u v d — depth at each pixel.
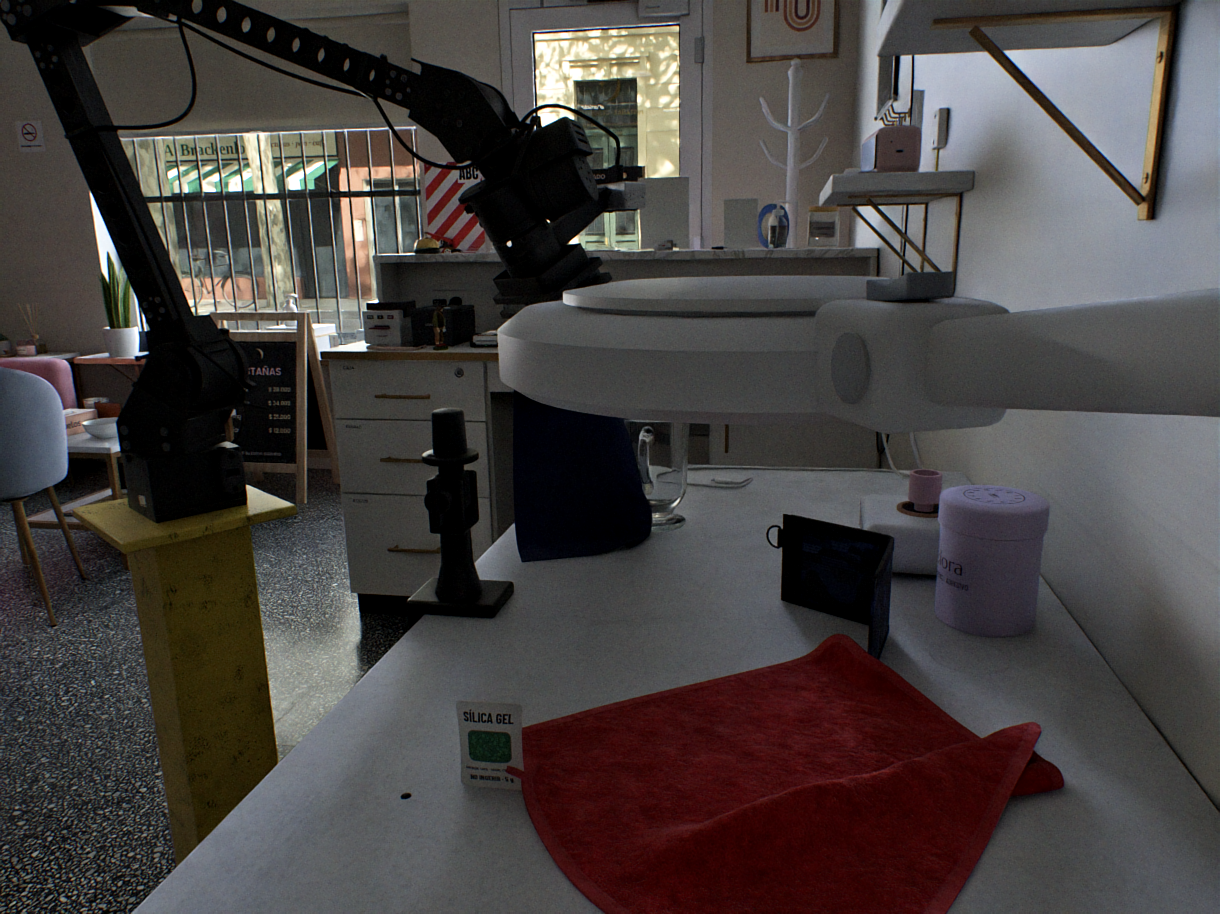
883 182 1.230
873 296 0.195
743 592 0.810
